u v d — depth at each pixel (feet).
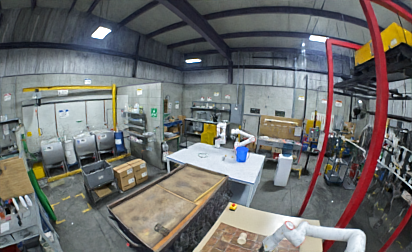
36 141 6.057
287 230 1.939
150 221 3.766
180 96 26.913
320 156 5.700
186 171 7.634
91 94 11.825
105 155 13.391
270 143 13.315
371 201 5.088
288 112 19.135
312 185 5.960
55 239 1.978
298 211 6.996
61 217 3.727
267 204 8.170
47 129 7.301
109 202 6.773
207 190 5.888
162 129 12.007
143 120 12.587
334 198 7.287
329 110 5.293
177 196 5.386
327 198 7.543
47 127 7.296
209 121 23.576
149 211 4.237
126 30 14.302
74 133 10.312
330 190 8.411
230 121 23.156
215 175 7.396
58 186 5.922
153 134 12.203
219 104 24.196
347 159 13.938
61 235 2.684
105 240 3.980
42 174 5.684
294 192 9.154
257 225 3.817
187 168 7.998
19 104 4.029
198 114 25.078
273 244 2.019
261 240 3.152
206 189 6.074
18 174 1.476
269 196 9.039
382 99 1.519
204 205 4.821
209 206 5.107
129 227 3.260
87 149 10.322
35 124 5.965
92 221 4.753
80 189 6.843
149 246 2.760
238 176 7.489
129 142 14.433
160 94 11.268
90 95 11.709
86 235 3.680
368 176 1.796
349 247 0.858
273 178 11.581
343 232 1.257
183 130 26.885
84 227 4.085
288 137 14.036
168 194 5.441
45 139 7.072
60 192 5.500
